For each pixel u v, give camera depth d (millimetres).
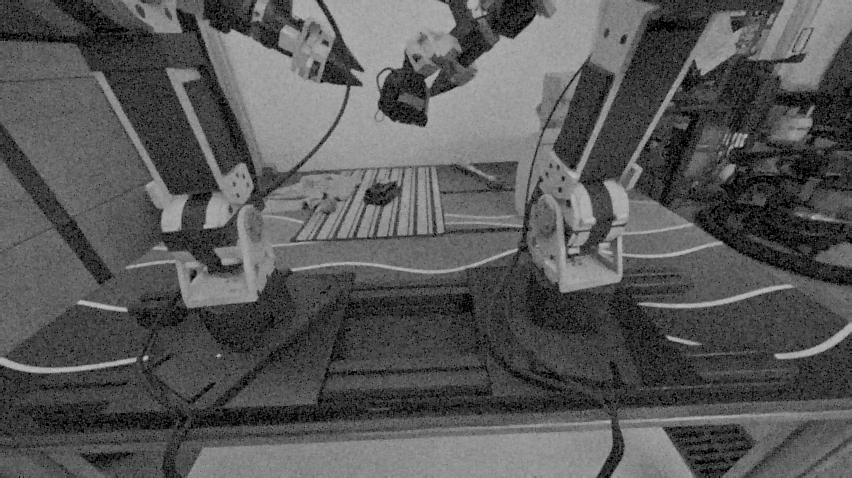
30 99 1234
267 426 349
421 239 685
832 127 4324
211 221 310
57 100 1329
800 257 1696
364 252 648
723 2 178
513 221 740
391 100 518
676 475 713
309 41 438
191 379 337
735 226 2118
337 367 361
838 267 1613
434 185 956
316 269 602
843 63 4187
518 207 732
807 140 3627
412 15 907
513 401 355
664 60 231
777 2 1878
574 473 725
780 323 442
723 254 591
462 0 440
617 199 311
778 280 521
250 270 337
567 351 349
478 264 595
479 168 1091
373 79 993
